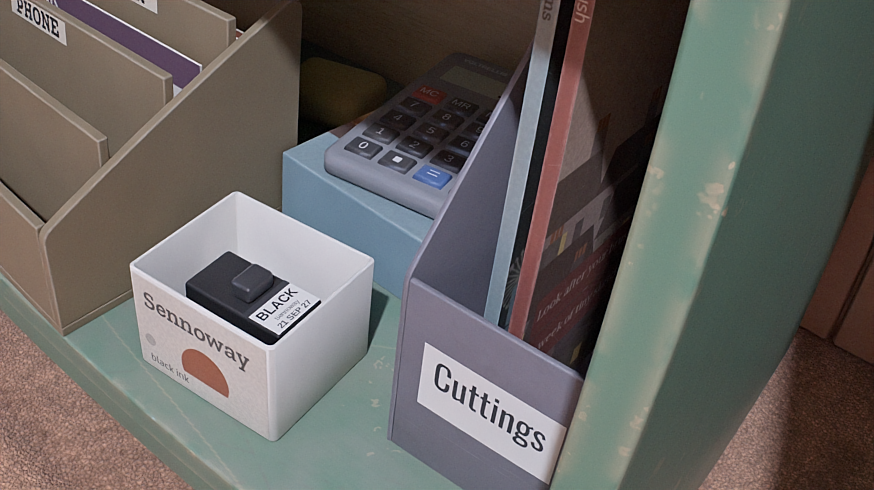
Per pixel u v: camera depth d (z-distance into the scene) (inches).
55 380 19.87
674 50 14.77
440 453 15.93
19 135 19.12
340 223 20.21
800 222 12.05
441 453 15.91
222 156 19.22
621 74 13.22
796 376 22.77
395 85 27.43
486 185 15.11
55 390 19.63
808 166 10.24
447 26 25.57
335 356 17.15
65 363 19.75
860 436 21.19
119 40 20.16
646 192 7.31
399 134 20.58
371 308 19.57
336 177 20.05
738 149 6.63
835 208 16.42
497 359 13.90
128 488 17.86
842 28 8.31
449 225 14.65
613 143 14.27
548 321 15.61
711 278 7.82
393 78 27.74
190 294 17.01
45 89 21.00
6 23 21.15
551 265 14.42
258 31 18.29
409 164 19.62
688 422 11.42
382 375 18.06
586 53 11.84
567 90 12.22
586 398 8.76
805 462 20.39
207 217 17.65
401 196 19.25
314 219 20.83
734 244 8.06
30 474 17.68
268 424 16.08
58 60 19.90
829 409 21.89
